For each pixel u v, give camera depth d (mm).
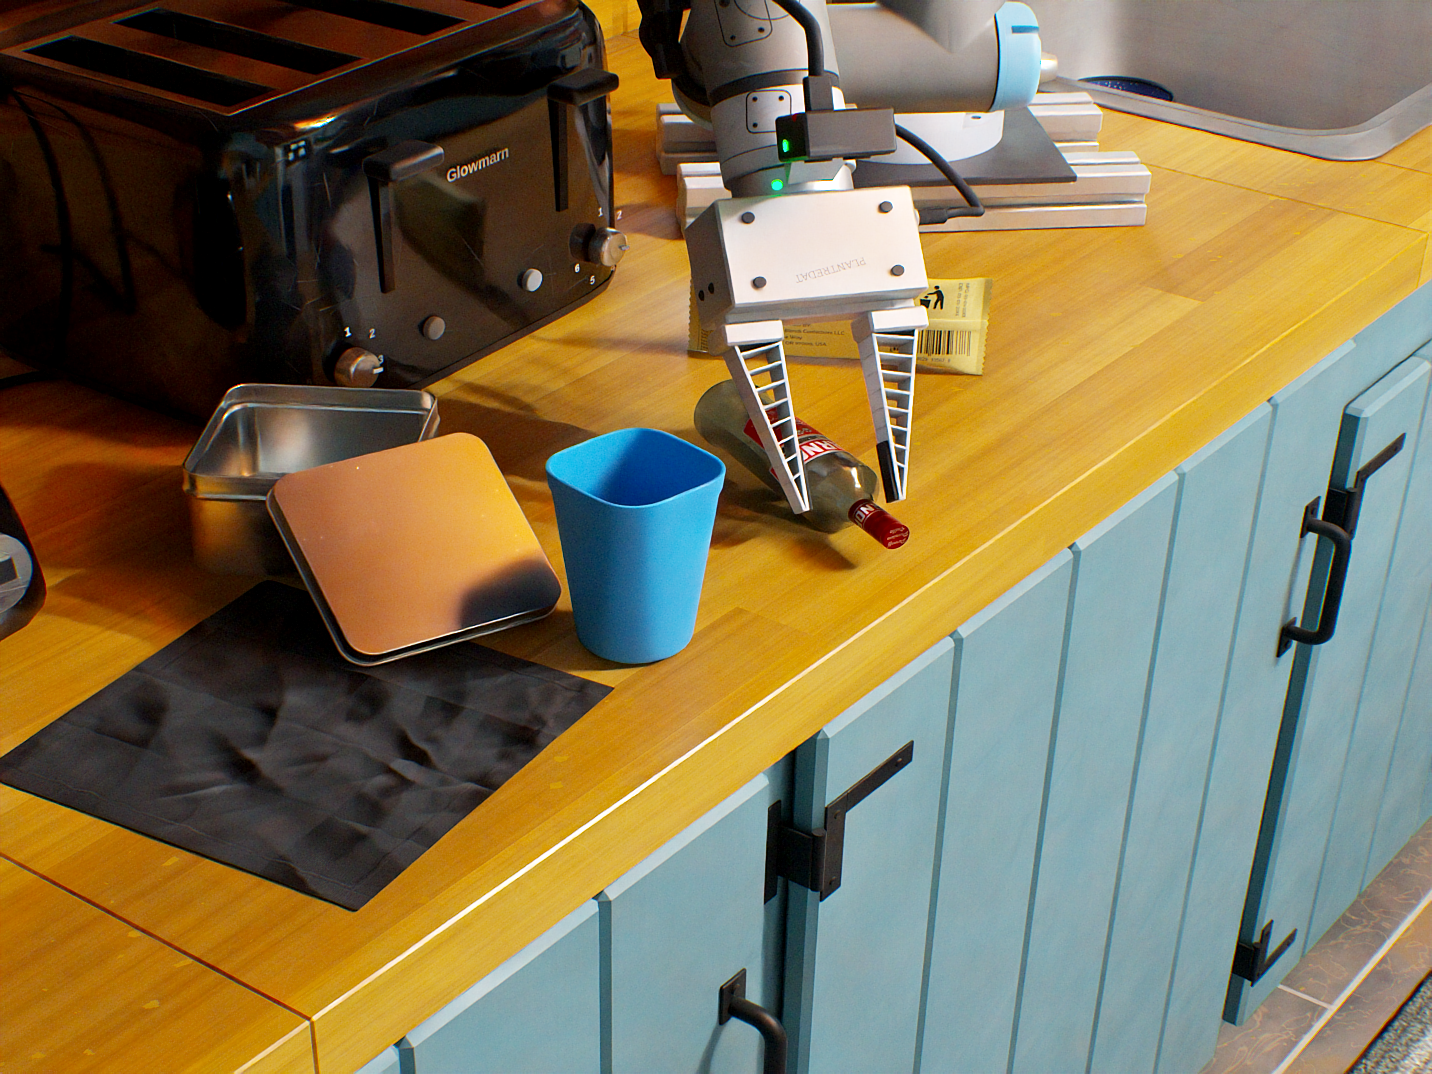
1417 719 2056
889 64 1244
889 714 1211
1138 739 1524
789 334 1326
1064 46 2072
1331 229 1522
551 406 1287
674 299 1410
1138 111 1694
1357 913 2286
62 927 905
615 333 1368
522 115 1274
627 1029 1113
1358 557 1744
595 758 1007
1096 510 1261
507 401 1292
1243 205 1554
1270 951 1960
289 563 1122
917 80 1250
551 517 1183
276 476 1212
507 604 1082
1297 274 1459
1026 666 1328
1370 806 2040
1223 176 1598
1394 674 1942
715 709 1040
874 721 1200
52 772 990
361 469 1092
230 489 1101
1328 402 1564
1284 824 1853
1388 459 1707
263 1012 867
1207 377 1333
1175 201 1558
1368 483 1697
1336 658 1796
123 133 1174
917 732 1246
